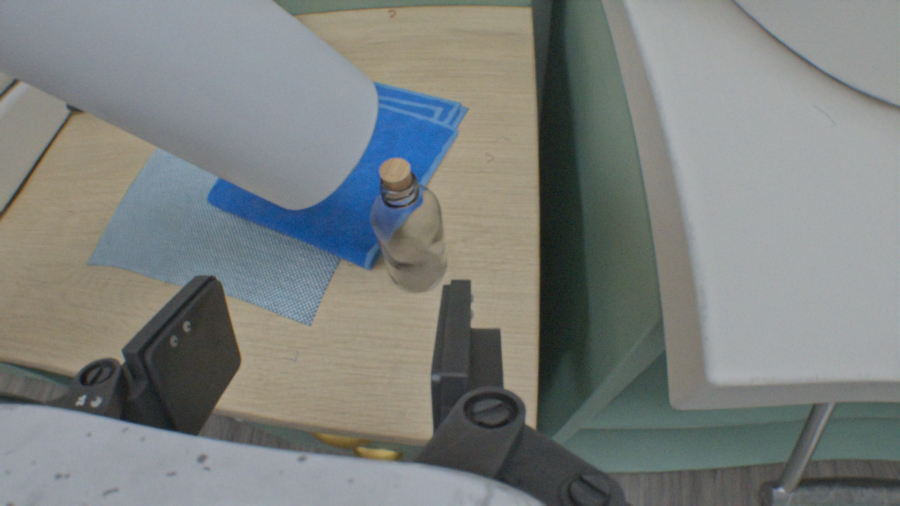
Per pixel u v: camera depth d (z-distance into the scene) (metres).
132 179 0.383
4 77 0.370
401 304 0.304
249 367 0.287
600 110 0.315
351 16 0.481
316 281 0.315
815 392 0.138
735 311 0.140
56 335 0.305
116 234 0.350
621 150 0.257
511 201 0.339
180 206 0.359
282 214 0.333
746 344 0.134
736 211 0.159
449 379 0.083
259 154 0.164
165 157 0.391
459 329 0.096
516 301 0.300
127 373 0.092
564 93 0.512
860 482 0.182
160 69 0.122
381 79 0.417
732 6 0.234
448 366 0.085
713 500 0.850
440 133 0.369
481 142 0.369
